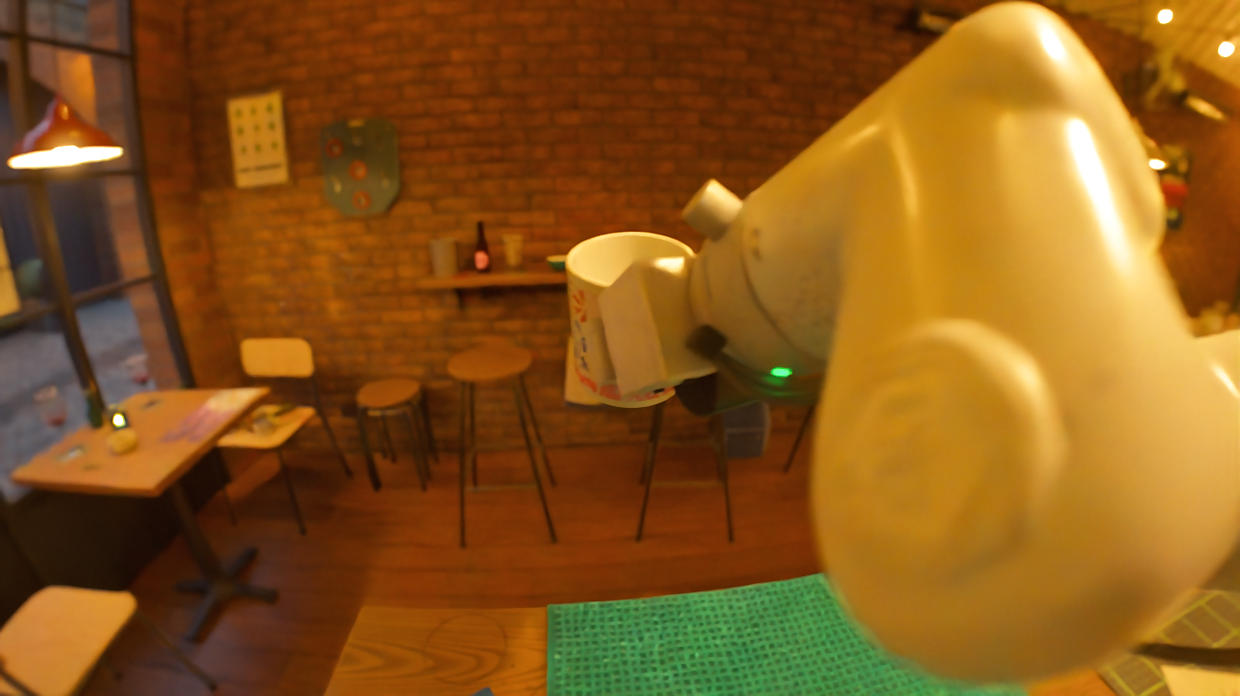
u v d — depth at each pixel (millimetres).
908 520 58
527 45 1854
